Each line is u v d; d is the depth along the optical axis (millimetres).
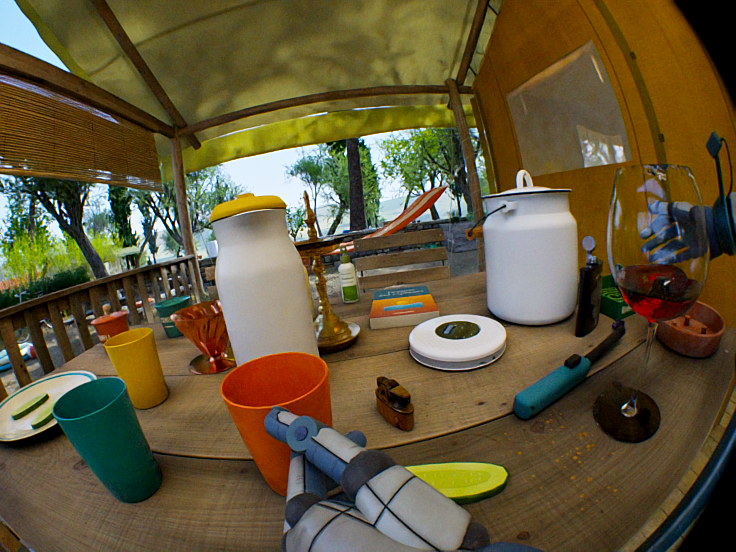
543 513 97
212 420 292
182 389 373
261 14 1404
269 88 2191
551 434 161
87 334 1121
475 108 2089
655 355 156
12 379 1916
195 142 2575
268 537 138
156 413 309
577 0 461
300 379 221
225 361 453
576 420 159
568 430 154
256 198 296
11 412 243
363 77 2179
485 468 151
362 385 329
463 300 552
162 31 1313
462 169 8108
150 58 1518
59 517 107
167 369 449
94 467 142
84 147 1137
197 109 2242
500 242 377
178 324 412
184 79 1852
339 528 65
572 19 603
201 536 135
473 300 538
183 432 269
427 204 2286
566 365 204
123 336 352
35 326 788
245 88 2137
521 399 195
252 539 136
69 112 981
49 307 892
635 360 175
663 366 133
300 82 2177
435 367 322
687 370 94
